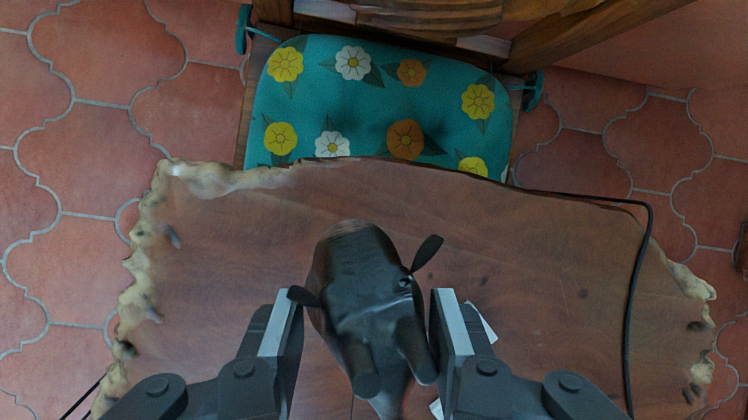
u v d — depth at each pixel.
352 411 0.482
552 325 0.508
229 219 0.450
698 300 0.533
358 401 0.482
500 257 0.493
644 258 0.518
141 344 0.447
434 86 0.719
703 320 0.537
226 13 1.164
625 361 0.519
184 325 0.451
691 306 0.532
